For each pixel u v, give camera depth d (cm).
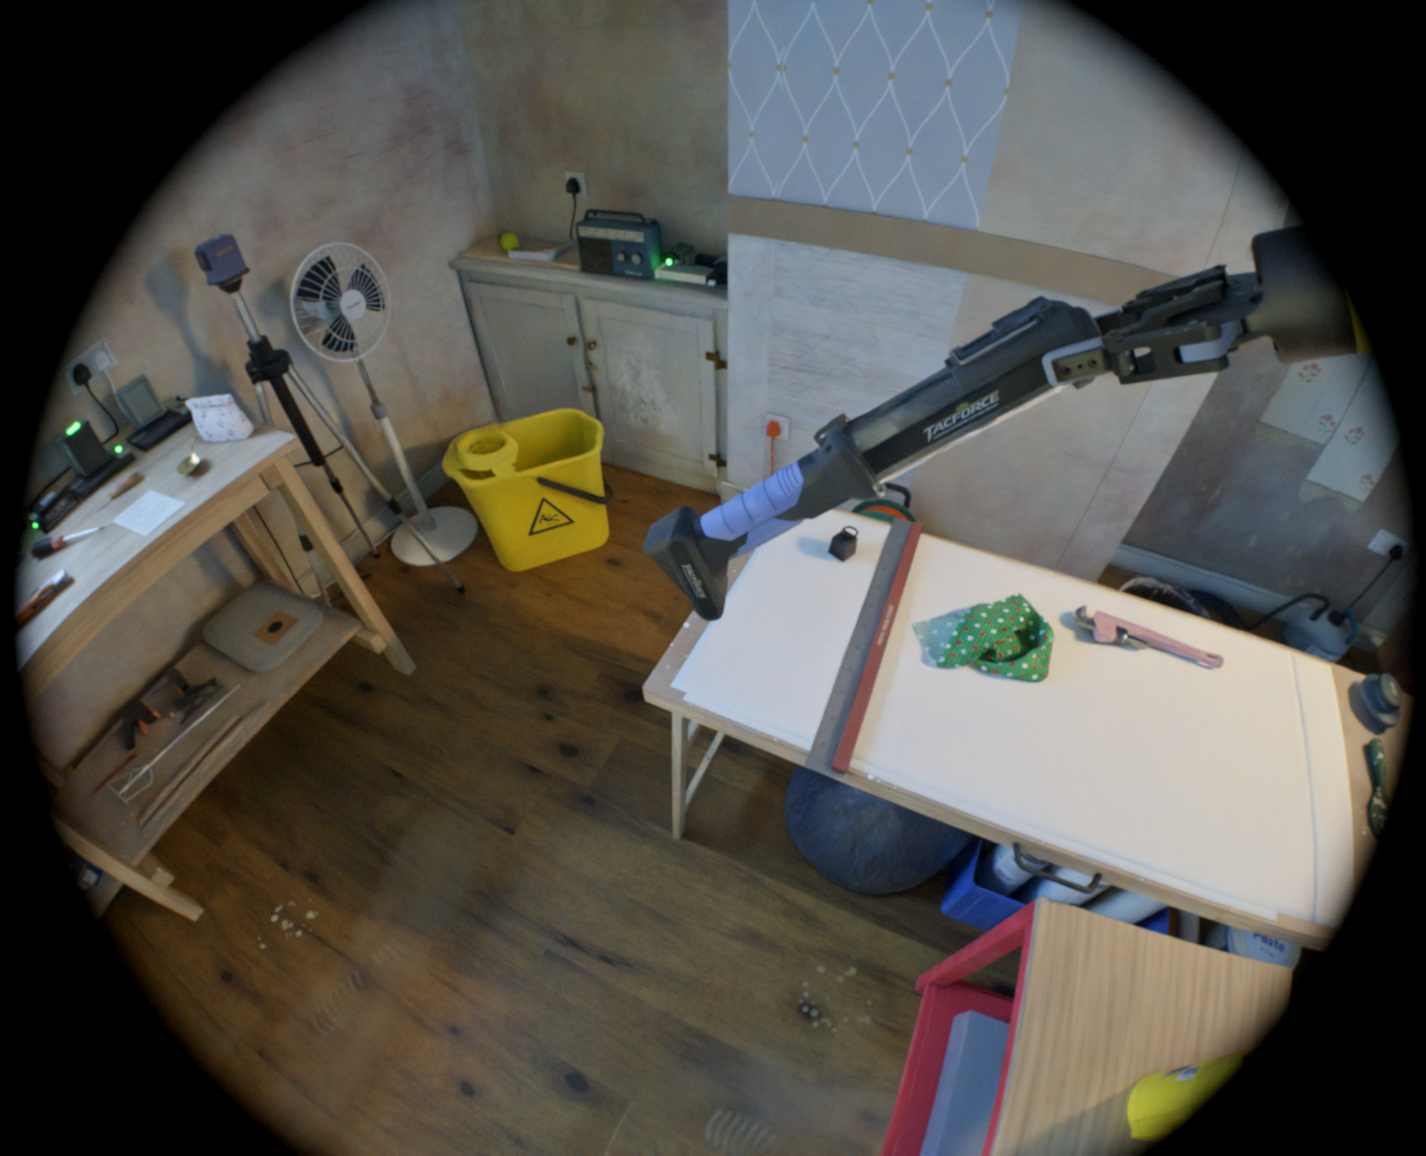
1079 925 75.7
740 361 196.4
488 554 223.7
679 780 123.1
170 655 167.0
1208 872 74.5
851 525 121.9
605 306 203.5
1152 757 86.6
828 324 175.1
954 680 96.7
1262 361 151.8
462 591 209.8
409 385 220.5
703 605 50.6
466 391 248.0
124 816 128.4
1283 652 99.1
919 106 126.8
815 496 44.3
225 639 159.6
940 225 143.1
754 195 157.6
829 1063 119.6
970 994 115.3
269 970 128.7
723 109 169.5
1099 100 109.9
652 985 130.5
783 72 132.9
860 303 166.7
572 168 201.9
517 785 163.0
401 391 218.1
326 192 163.8
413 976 130.3
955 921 138.6
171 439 128.2
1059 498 180.8
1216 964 70.5
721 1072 118.8
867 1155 107.6
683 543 46.9
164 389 143.0
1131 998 69.0
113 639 148.9
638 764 167.1
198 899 138.6
